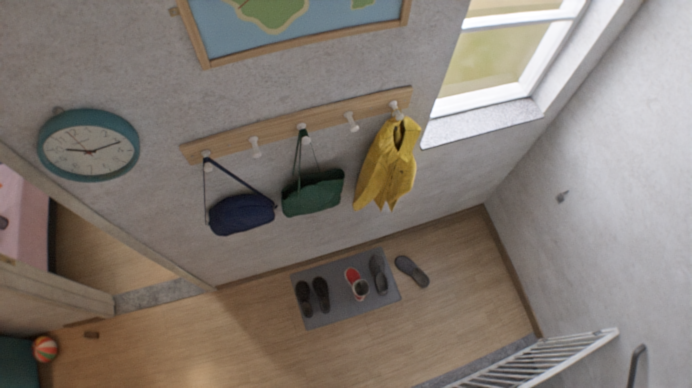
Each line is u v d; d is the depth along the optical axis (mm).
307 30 709
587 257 1544
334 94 935
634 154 1154
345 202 1615
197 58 682
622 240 1305
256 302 2200
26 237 1837
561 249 1731
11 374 1613
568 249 1674
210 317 2144
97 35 543
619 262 1342
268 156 1092
